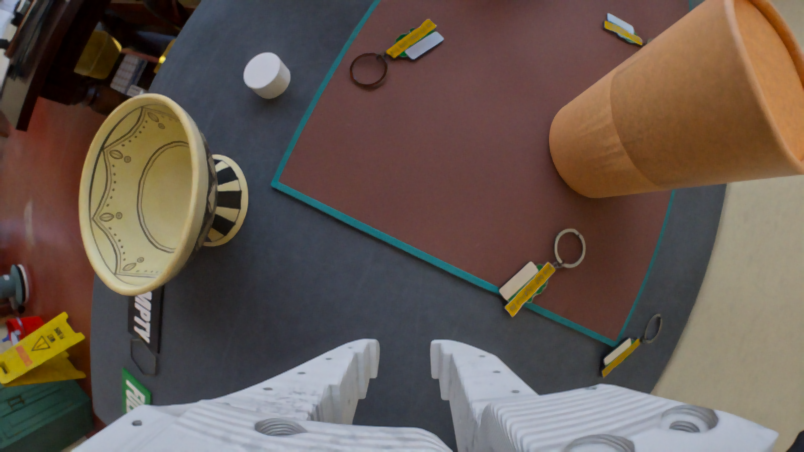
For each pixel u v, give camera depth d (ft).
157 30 2.776
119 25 2.808
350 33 0.674
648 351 0.664
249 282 0.702
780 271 0.382
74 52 1.206
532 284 0.651
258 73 0.614
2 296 3.050
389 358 0.693
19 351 2.319
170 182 0.570
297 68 0.682
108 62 2.673
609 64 0.634
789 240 0.370
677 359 0.666
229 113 0.692
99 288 0.732
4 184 3.817
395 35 0.657
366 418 0.701
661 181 0.363
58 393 3.162
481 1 0.645
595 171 0.504
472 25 0.648
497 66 0.650
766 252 0.446
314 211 0.690
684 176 0.306
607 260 0.652
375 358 0.272
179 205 0.573
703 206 0.643
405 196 0.668
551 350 0.677
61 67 1.148
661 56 0.251
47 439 2.363
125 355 0.735
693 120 0.230
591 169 0.512
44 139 3.653
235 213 0.674
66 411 3.008
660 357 0.662
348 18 0.673
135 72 2.687
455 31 0.651
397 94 0.662
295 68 0.682
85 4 1.059
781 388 0.267
